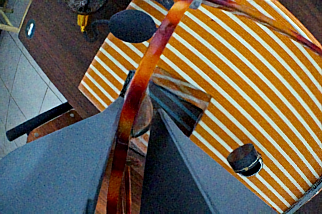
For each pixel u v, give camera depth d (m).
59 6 0.288
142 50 0.256
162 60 0.251
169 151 0.068
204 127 0.254
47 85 1.360
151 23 0.193
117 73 0.276
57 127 0.368
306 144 0.210
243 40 0.212
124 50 0.265
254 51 0.211
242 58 0.218
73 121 0.403
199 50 0.233
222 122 0.244
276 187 0.237
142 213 0.077
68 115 0.405
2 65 1.586
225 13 0.211
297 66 0.196
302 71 0.195
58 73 0.319
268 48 0.204
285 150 0.223
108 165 0.381
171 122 0.084
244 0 0.198
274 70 0.208
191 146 0.067
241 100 0.230
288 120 0.214
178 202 0.052
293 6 0.180
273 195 0.241
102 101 0.296
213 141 0.254
